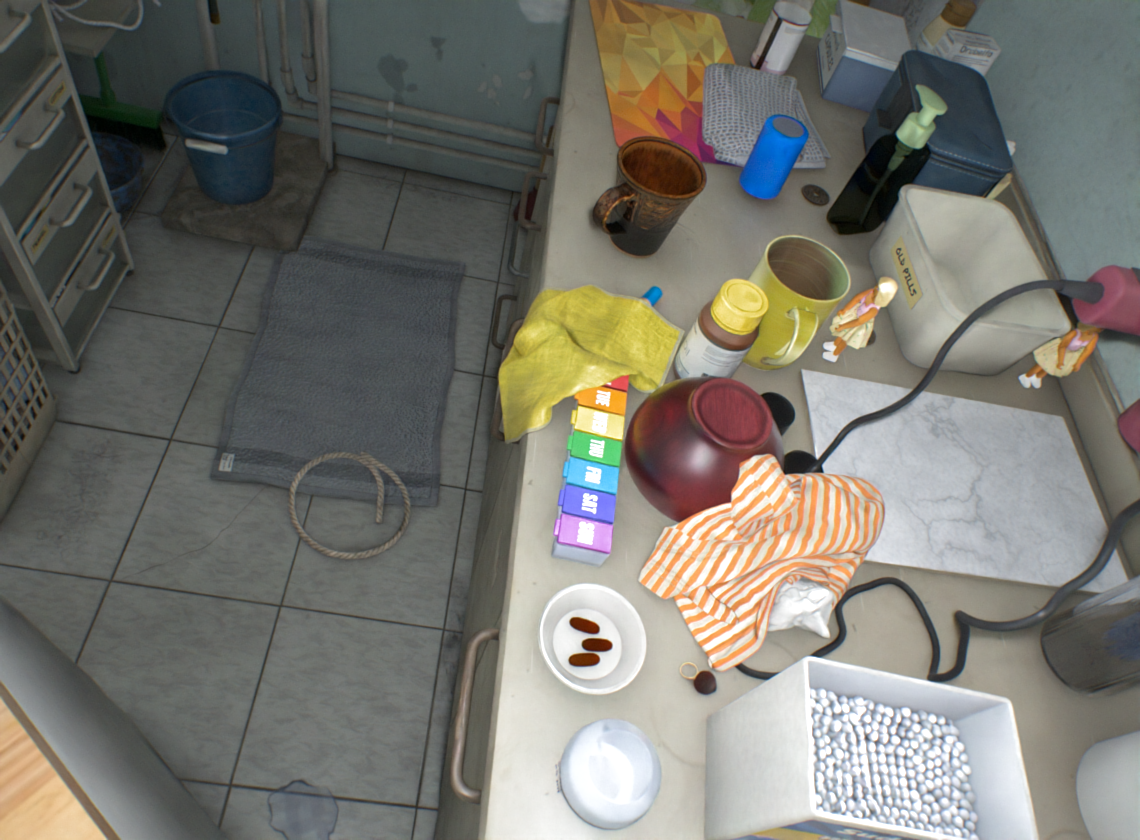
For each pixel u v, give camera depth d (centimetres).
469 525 155.7
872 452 71.0
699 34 109.6
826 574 61.9
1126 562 70.9
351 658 136.3
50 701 58.0
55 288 142.7
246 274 179.8
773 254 71.7
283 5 170.5
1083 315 52.1
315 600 140.7
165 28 183.1
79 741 56.2
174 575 137.9
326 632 137.9
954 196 83.5
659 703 54.5
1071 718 60.6
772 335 70.3
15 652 60.6
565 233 80.2
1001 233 84.4
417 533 152.3
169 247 179.6
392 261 190.6
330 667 134.7
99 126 190.7
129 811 52.8
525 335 71.8
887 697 45.7
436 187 210.4
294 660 134.0
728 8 137.1
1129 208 79.5
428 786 127.3
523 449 65.1
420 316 182.3
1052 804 56.2
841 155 99.8
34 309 139.5
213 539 143.1
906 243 80.4
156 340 164.7
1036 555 68.2
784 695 43.7
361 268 187.2
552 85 188.8
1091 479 76.1
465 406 171.8
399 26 179.0
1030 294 79.4
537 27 176.9
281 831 119.2
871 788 43.6
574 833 48.6
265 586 140.3
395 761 128.4
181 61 190.0
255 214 185.7
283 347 169.5
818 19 123.8
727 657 56.3
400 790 126.1
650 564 59.7
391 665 137.0
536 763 50.5
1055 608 44.1
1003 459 74.1
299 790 123.0
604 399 65.6
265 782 122.6
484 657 86.6
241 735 125.7
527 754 50.7
